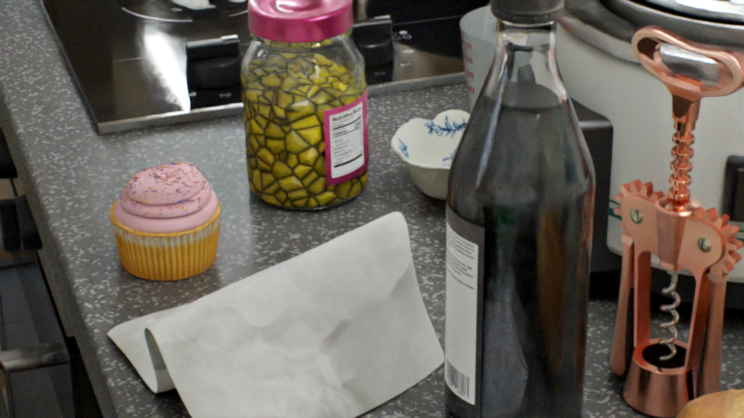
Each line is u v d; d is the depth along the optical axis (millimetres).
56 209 1062
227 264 1001
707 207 889
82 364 1232
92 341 932
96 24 1313
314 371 861
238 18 1321
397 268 892
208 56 1207
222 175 1101
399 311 891
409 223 1042
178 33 1295
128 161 1120
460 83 1224
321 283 870
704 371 845
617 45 882
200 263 988
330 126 1030
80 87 1211
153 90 1204
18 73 1247
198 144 1141
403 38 1282
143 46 1274
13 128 1172
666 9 895
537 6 739
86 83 1215
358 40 1235
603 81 898
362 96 1044
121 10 1338
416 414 866
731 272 901
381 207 1061
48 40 1302
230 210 1059
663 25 894
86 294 972
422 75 1222
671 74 805
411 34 1289
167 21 1317
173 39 1285
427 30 1296
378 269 885
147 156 1126
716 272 821
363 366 873
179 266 981
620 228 922
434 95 1207
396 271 892
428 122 1091
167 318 845
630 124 893
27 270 1417
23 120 1177
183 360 840
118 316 951
